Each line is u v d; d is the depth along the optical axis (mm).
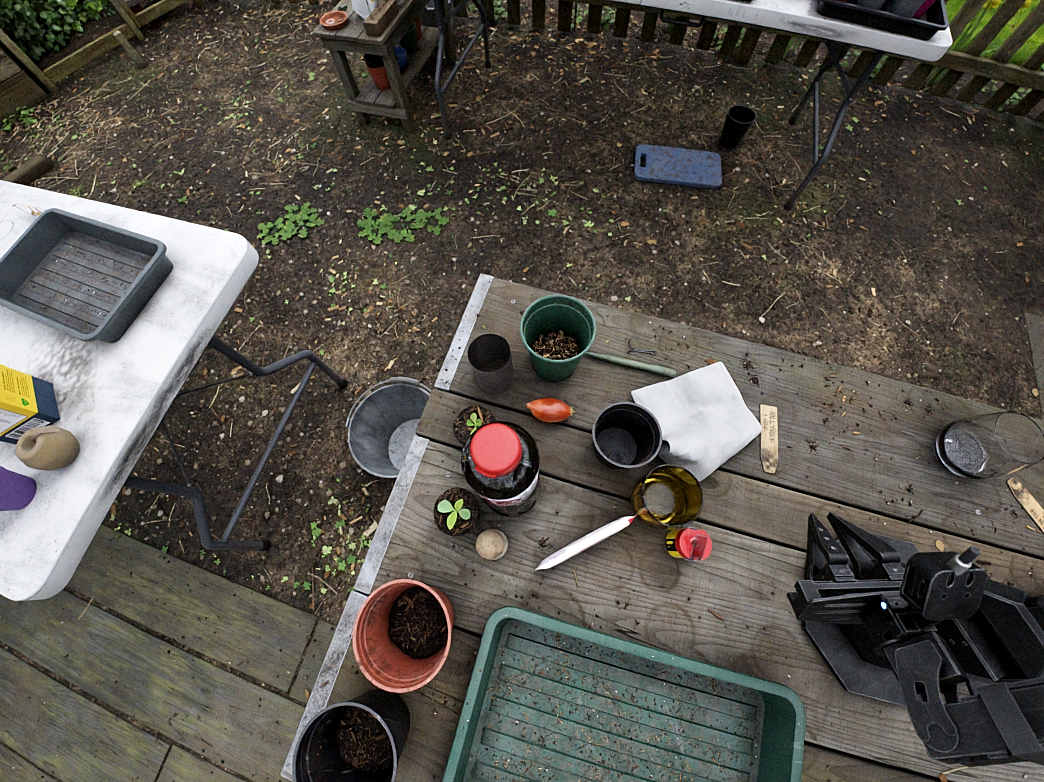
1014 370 1485
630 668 503
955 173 1867
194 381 1545
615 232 1759
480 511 546
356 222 1814
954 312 1584
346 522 1344
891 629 346
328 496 1376
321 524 1343
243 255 836
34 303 804
